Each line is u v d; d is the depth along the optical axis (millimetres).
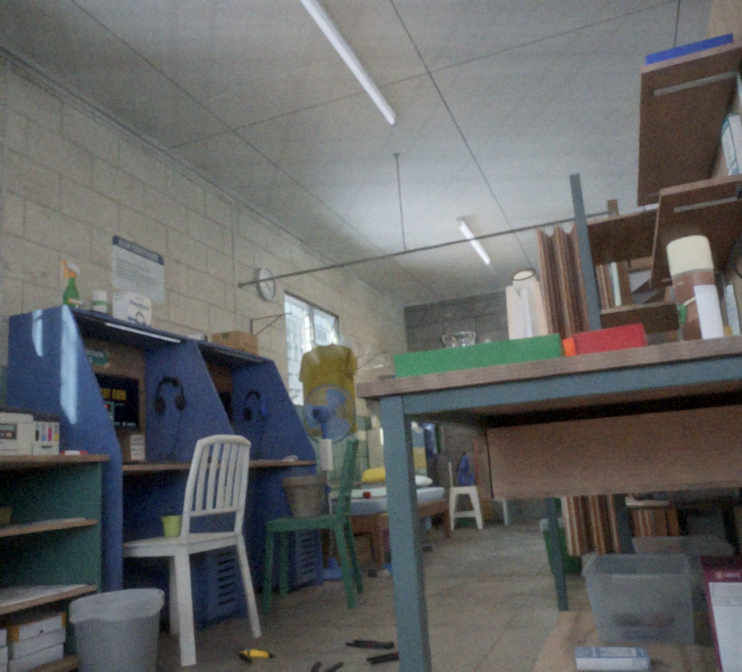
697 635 1670
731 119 1360
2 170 2899
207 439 2568
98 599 2229
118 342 3381
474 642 2402
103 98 3475
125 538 3147
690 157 1818
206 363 4104
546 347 740
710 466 1097
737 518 2377
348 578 3198
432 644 2418
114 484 2484
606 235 2390
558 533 2092
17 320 2795
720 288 2041
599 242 2463
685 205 1407
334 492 5156
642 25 3216
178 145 4010
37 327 2746
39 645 2196
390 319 7736
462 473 6775
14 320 2801
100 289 3369
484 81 3586
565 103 3870
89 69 3229
